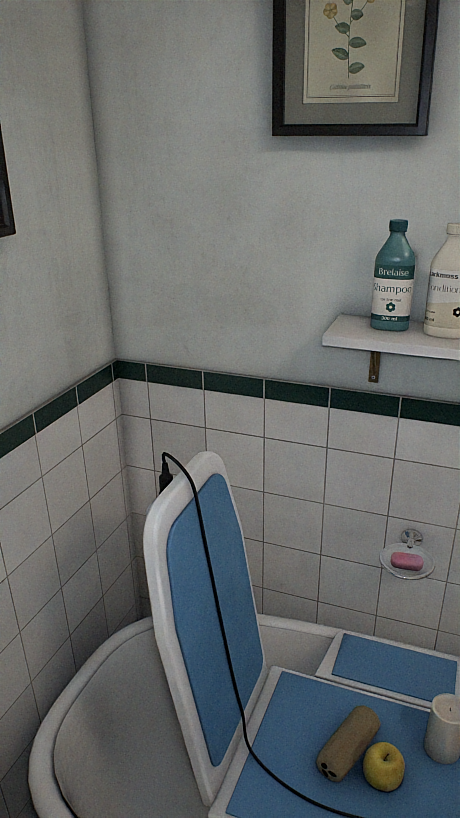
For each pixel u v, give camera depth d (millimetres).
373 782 1081
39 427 1254
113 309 1460
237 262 1300
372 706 1263
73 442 1383
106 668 1413
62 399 1315
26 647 1321
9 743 1307
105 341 1463
